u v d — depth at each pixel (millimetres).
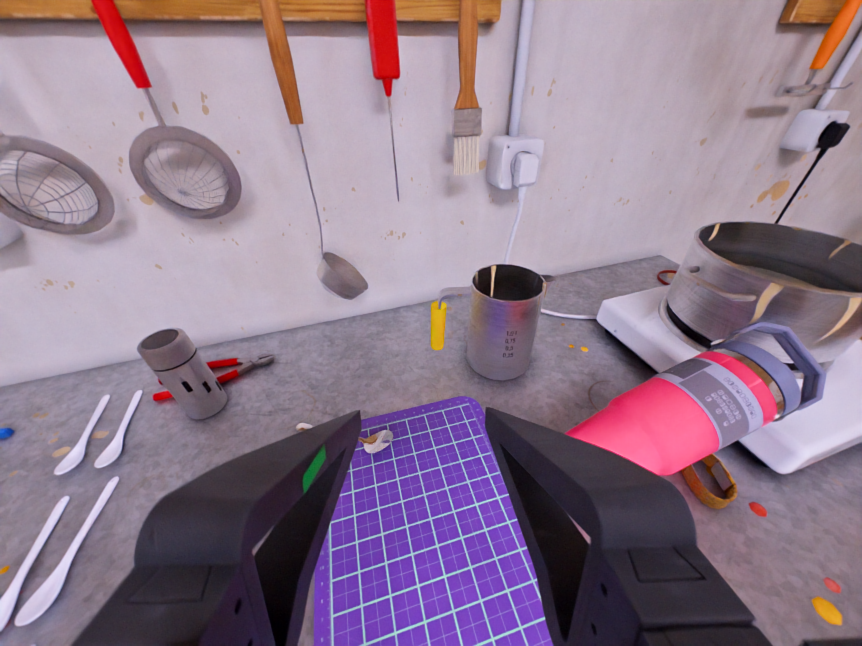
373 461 389
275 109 411
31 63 331
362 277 548
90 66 344
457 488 362
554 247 683
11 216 352
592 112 539
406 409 447
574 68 491
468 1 361
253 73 385
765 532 326
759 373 312
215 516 63
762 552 312
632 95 543
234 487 70
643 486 69
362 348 552
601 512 64
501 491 359
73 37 329
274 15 320
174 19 332
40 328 475
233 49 369
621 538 64
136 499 364
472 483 366
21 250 416
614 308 526
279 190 465
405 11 379
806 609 280
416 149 489
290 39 378
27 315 460
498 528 330
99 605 292
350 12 365
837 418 355
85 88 352
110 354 528
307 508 102
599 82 514
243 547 62
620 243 736
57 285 450
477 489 361
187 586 57
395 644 265
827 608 278
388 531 330
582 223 669
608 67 505
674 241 788
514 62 462
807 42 586
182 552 60
